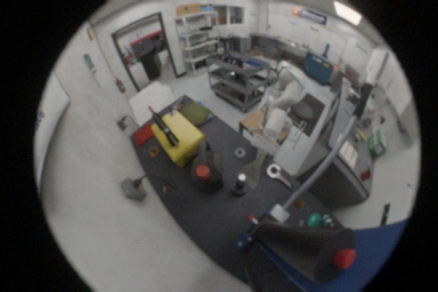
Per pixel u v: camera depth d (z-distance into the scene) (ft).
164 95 3.863
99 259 0.197
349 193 2.250
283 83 2.171
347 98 3.675
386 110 1.669
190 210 1.995
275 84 8.494
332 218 1.684
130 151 2.290
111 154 1.334
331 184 2.798
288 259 0.278
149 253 0.705
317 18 4.010
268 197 2.059
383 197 1.037
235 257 1.572
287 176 2.216
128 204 1.042
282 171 2.270
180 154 2.068
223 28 7.928
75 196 0.328
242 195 2.103
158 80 9.933
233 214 1.953
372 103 3.140
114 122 2.140
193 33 5.990
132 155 2.272
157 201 1.913
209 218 1.929
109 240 0.418
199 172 1.394
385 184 1.147
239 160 2.415
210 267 1.277
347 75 5.756
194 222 1.893
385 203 0.859
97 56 1.852
